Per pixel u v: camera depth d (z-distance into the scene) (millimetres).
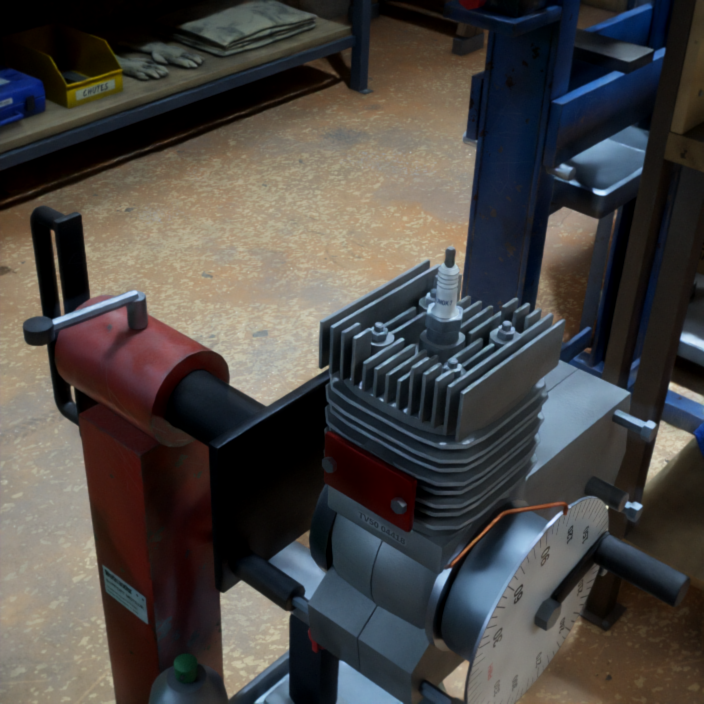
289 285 2845
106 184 3289
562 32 1585
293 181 3351
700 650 1890
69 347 899
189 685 875
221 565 813
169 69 3470
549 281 2912
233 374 2512
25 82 3094
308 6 4530
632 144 2071
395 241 3061
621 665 1857
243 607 1934
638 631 1921
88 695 1765
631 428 812
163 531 952
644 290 1610
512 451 670
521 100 1668
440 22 4688
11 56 3261
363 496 671
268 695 1080
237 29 3602
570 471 797
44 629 1874
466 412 610
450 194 3318
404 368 643
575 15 1594
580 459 803
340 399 676
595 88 1685
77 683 1784
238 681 1801
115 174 3347
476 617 676
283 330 2670
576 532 698
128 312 873
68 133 3098
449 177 3416
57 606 1918
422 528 681
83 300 935
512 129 1700
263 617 1917
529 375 656
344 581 760
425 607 706
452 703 722
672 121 1442
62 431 2318
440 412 624
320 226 3118
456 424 626
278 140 3600
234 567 821
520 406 662
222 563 812
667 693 1811
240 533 813
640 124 2179
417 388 628
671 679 1836
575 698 1797
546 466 756
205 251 2975
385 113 3824
